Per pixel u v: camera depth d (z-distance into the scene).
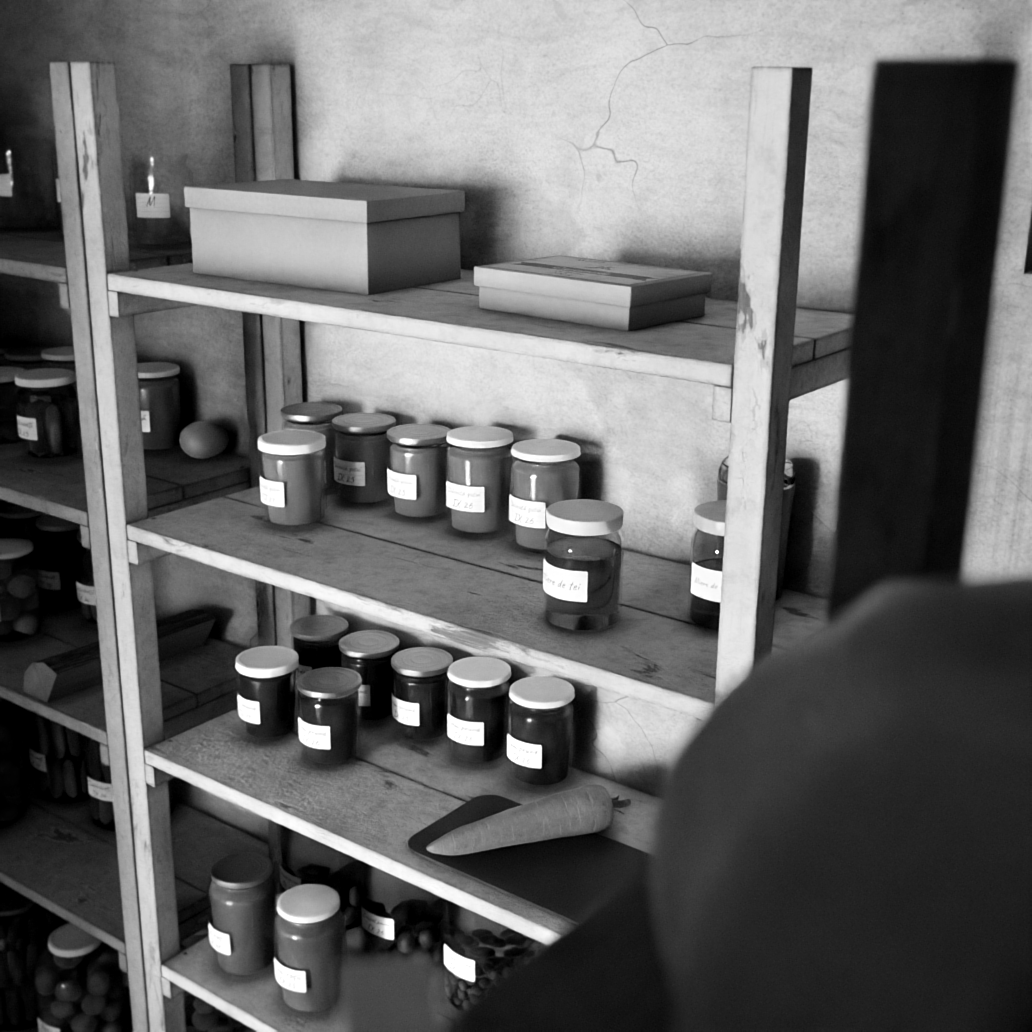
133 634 1.965
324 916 1.971
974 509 1.545
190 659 2.325
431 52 1.847
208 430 2.212
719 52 1.600
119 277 1.796
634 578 1.729
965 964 0.216
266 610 2.248
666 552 1.810
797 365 1.396
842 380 1.486
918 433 0.516
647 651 1.512
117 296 1.808
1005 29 1.407
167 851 2.094
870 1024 0.226
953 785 0.237
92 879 2.345
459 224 1.774
